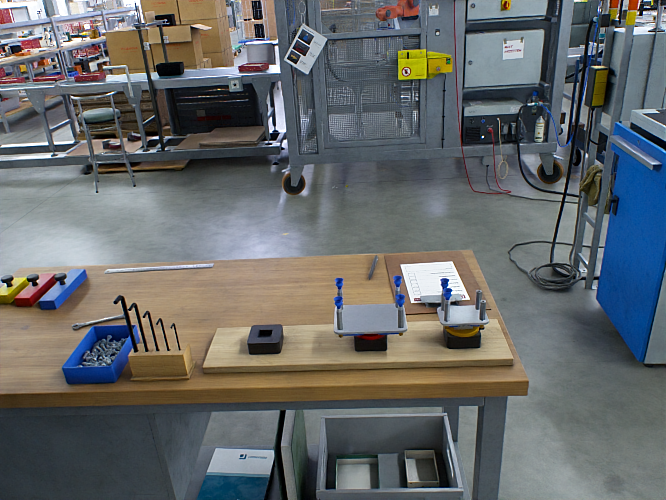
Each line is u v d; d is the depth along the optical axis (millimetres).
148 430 1302
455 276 1514
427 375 1155
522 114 4679
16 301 1516
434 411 2299
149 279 1619
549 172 4521
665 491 1886
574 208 4097
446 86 4268
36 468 1371
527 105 4340
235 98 5938
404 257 1635
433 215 4146
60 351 1318
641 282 2393
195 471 1837
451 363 1170
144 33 7632
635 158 2248
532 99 4454
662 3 2478
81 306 1503
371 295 1459
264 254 3732
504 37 4115
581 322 2799
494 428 1217
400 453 1833
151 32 7607
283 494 1614
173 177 5392
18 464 1367
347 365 1183
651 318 2336
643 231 2363
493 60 4188
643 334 2387
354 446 1830
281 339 1247
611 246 2695
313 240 3883
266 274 1601
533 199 4287
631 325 2500
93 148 5252
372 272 1556
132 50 7736
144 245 3990
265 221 4248
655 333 2362
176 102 5981
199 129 6100
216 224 4257
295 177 4652
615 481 1935
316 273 1587
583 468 1993
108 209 4705
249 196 4772
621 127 2448
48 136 5535
